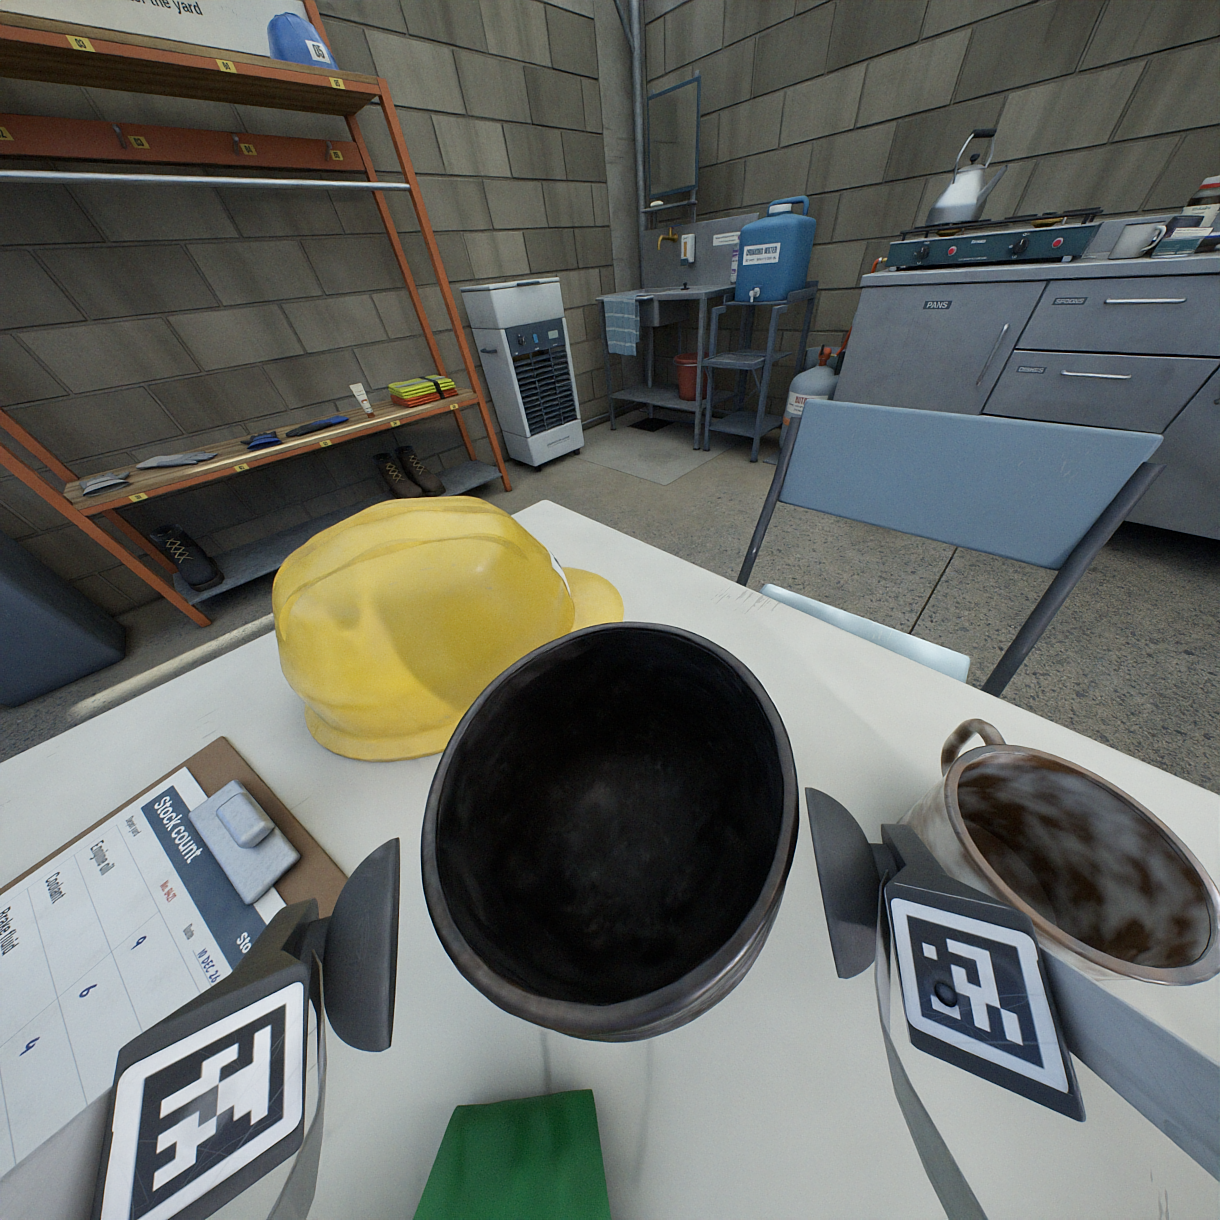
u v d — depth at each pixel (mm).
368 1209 150
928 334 1516
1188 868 146
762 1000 183
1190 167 1366
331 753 299
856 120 1828
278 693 349
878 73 1709
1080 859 184
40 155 1157
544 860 177
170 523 1732
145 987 200
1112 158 1453
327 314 1810
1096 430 442
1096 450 446
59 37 948
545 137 2129
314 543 262
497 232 2160
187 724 331
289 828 255
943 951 62
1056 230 1252
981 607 1363
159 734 325
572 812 198
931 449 538
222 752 303
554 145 2175
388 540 257
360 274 1832
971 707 286
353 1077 175
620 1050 175
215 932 215
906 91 1685
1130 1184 141
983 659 1199
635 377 3333
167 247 1431
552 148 2175
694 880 168
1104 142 1447
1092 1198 140
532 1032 181
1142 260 1118
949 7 1513
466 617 265
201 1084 52
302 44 1252
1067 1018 54
